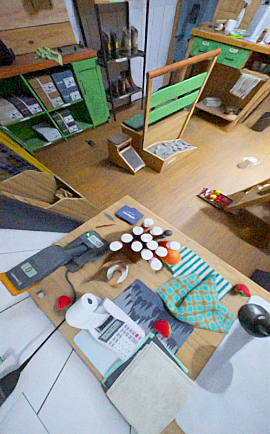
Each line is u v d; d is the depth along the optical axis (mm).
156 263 232
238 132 1994
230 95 1912
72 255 276
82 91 1408
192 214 1358
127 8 1300
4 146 1036
